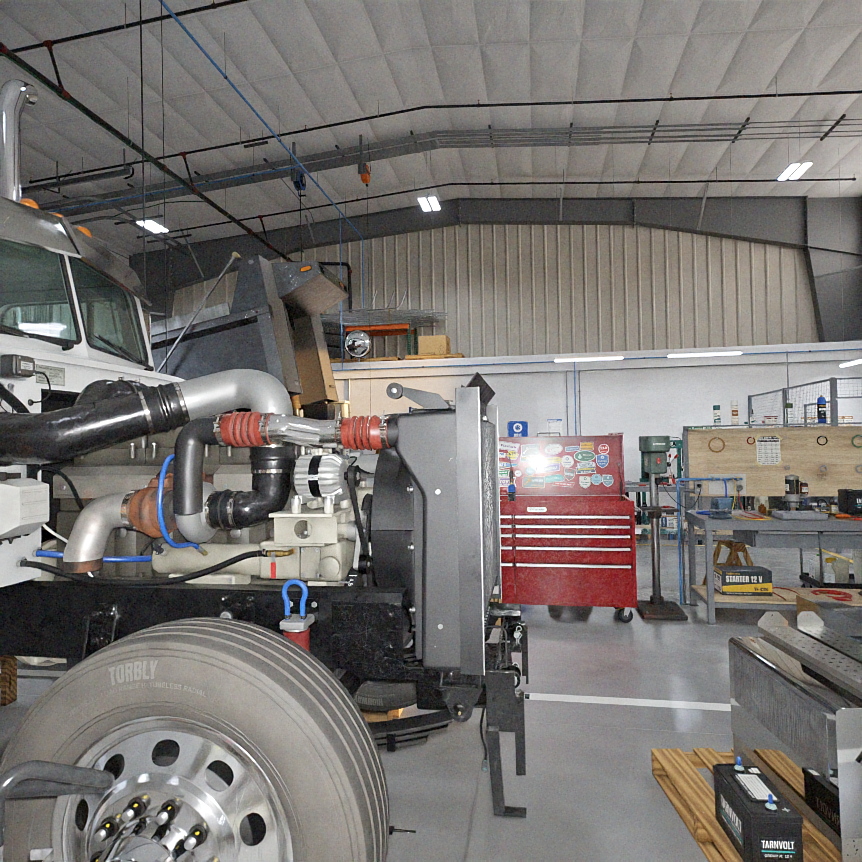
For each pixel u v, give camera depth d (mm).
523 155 12479
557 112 10792
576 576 5461
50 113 10031
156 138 11033
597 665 4437
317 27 8641
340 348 13953
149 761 1546
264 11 8250
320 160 12387
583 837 2528
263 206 14281
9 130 4245
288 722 1487
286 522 2217
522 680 4179
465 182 13968
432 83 10150
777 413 11903
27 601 2408
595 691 3979
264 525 2533
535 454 6156
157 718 1562
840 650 2555
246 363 9044
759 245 13982
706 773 2996
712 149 11777
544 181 13651
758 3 7953
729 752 2984
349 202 13781
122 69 9132
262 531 2534
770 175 12722
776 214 13793
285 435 2109
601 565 5403
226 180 11575
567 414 12544
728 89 9829
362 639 2166
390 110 10859
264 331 8911
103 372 2806
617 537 5382
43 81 7684
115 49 8705
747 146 11589
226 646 1567
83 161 11581
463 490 2059
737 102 10174
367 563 2347
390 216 15296
